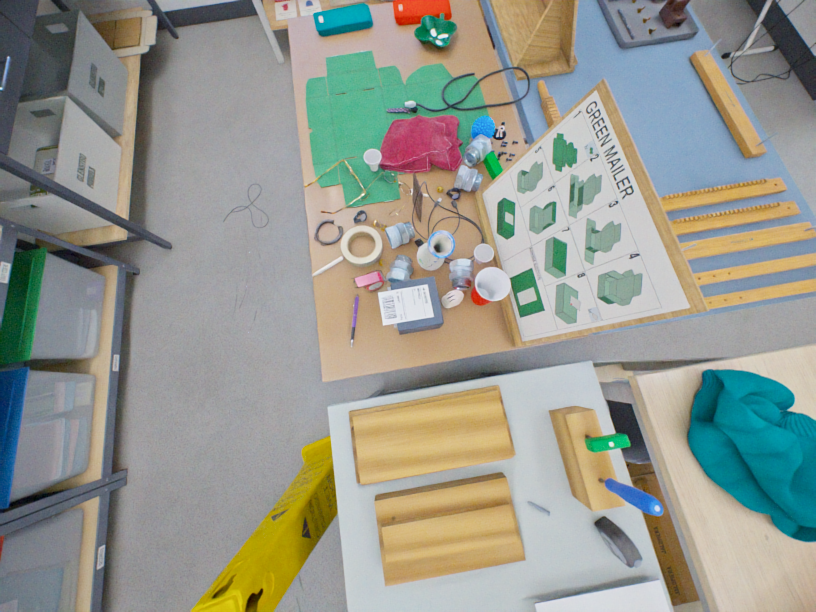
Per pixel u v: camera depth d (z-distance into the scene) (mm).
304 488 942
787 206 728
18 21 1111
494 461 605
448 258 729
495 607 570
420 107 849
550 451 636
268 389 1497
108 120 1605
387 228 697
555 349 1511
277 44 1945
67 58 1703
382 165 796
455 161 788
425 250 656
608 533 559
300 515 796
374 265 733
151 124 1942
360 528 609
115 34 1872
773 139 1793
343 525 611
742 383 540
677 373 613
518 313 657
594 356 1498
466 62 891
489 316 694
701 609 972
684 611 984
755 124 809
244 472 1404
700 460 556
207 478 1401
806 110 1839
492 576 583
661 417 593
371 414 619
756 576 523
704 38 891
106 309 1501
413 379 1492
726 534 540
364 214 754
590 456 569
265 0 1897
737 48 1978
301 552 739
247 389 1500
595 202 498
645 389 607
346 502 622
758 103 1862
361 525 610
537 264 607
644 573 578
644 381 611
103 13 1945
